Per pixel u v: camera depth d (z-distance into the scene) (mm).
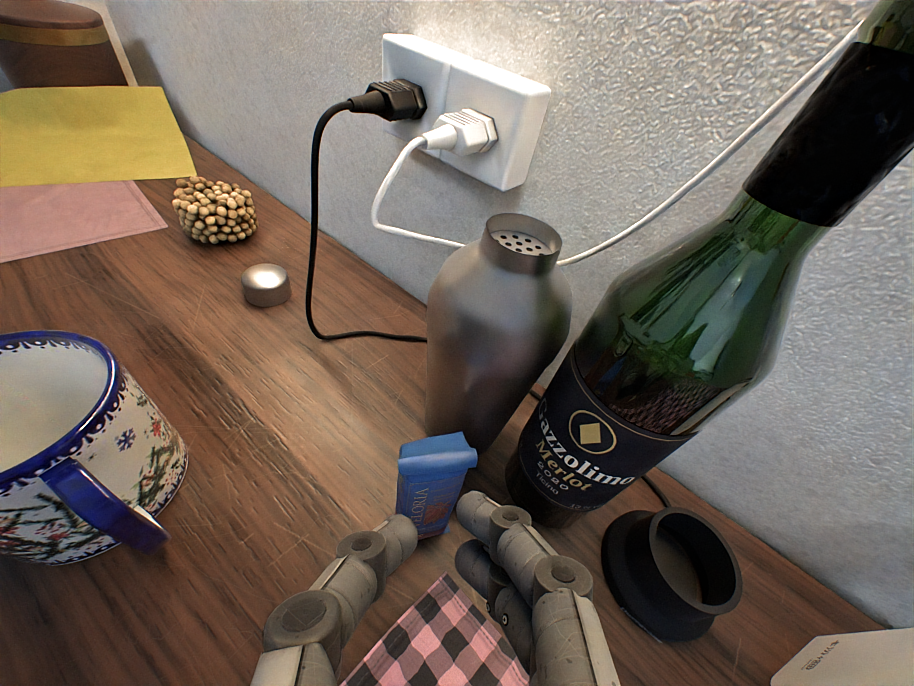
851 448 237
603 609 241
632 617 236
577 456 198
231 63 446
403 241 413
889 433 220
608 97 223
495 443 311
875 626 266
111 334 315
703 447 305
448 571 240
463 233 351
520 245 191
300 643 95
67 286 341
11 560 204
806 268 206
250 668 193
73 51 478
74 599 198
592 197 259
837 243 193
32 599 195
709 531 245
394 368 346
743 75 183
